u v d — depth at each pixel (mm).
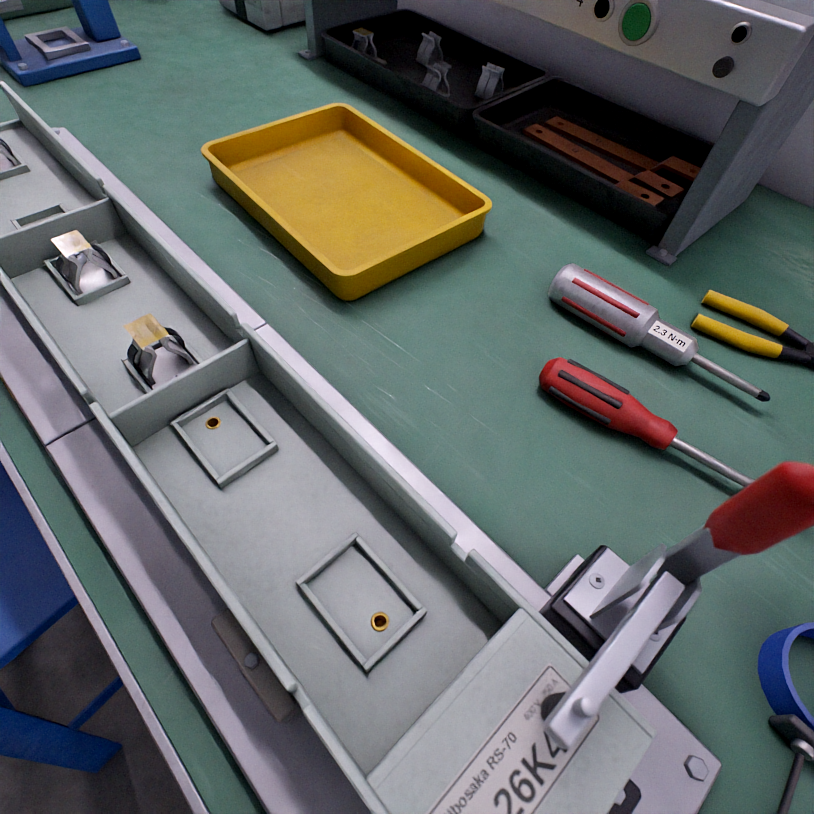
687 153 565
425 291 436
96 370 311
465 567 234
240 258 449
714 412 377
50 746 725
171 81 637
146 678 258
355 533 254
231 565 247
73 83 619
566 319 426
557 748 181
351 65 658
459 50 705
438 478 333
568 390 355
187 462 278
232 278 433
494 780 175
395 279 443
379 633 233
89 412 332
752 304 450
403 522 265
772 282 469
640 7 354
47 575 619
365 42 671
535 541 311
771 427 372
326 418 267
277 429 293
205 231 468
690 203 442
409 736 181
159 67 657
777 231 517
